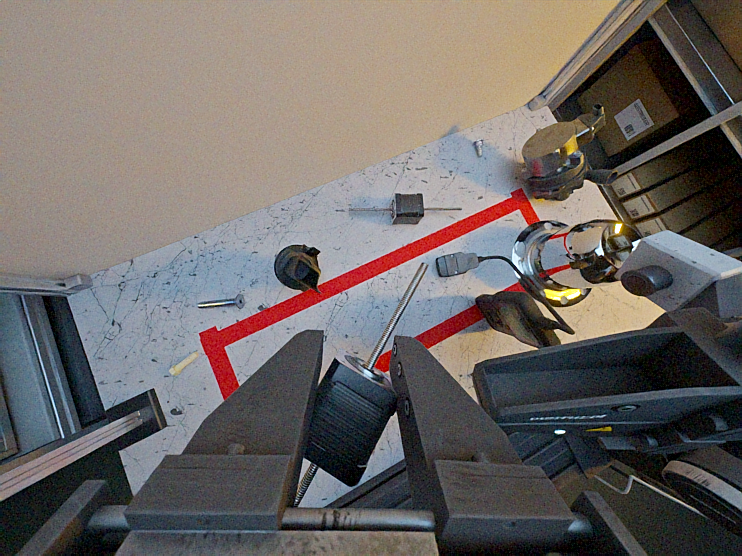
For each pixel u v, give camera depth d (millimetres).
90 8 134
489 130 455
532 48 328
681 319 88
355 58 228
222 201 334
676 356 89
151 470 325
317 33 195
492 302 334
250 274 376
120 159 218
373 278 392
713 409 81
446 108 366
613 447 141
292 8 173
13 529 989
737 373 74
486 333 394
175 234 356
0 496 192
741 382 73
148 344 348
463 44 270
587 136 335
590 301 419
